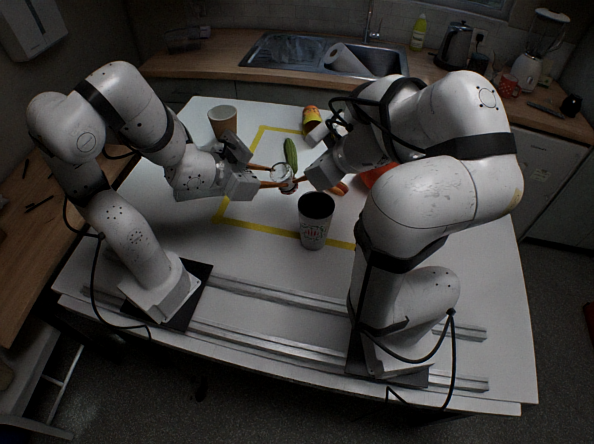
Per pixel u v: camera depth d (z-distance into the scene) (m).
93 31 1.495
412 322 0.413
